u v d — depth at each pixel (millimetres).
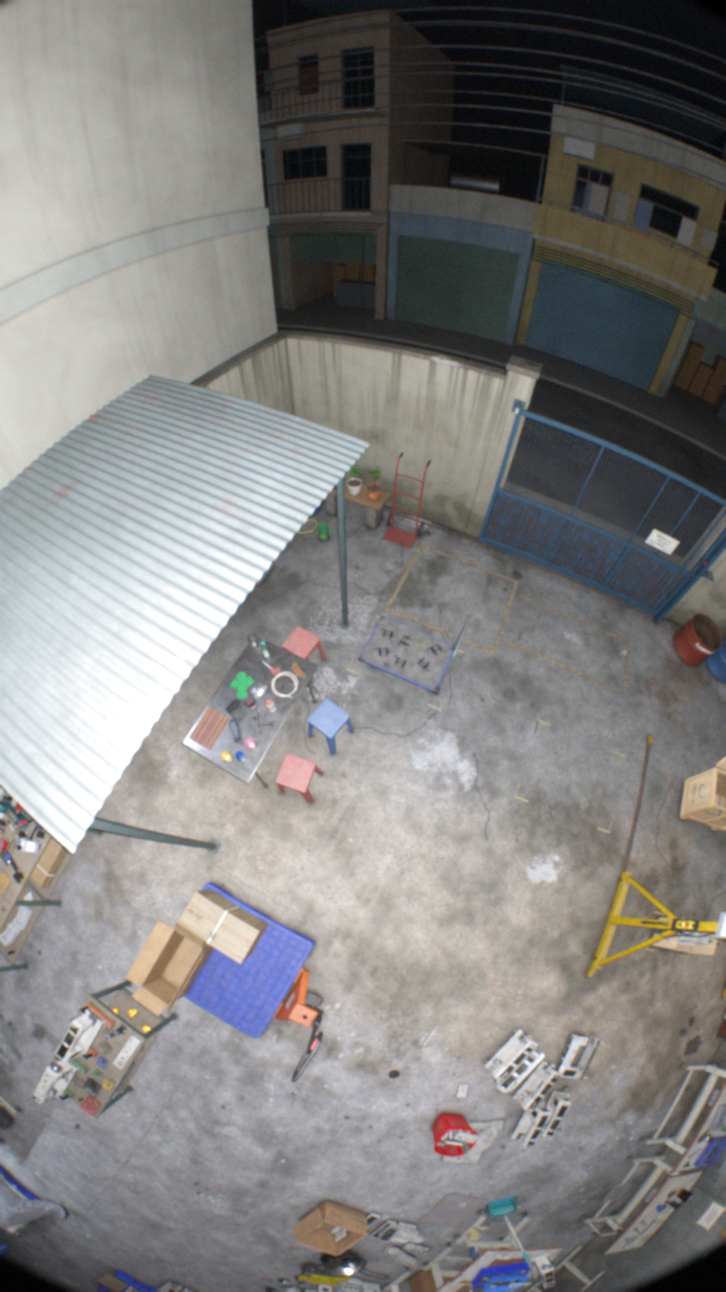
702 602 4188
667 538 3785
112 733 1584
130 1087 1956
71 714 1593
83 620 1807
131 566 1986
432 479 5031
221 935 2536
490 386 3678
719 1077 1380
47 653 1706
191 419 2639
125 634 1813
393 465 5137
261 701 3441
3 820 2677
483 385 3706
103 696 1654
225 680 3546
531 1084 1997
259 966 2726
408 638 4367
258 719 3168
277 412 2758
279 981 2655
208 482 2345
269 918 3059
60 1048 1524
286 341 4221
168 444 2487
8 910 2261
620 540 4178
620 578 4601
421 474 5049
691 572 3896
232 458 2462
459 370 3691
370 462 5267
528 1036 2300
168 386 2849
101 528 2098
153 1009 2091
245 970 2699
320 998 2534
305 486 2395
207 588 1974
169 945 2552
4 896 2323
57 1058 1553
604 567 4612
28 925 2630
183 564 2028
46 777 1439
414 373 3948
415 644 4346
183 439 2515
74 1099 1413
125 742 1577
